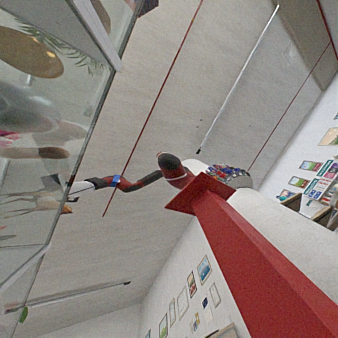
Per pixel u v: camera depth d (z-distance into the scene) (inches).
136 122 111.41
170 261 190.91
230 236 10.19
